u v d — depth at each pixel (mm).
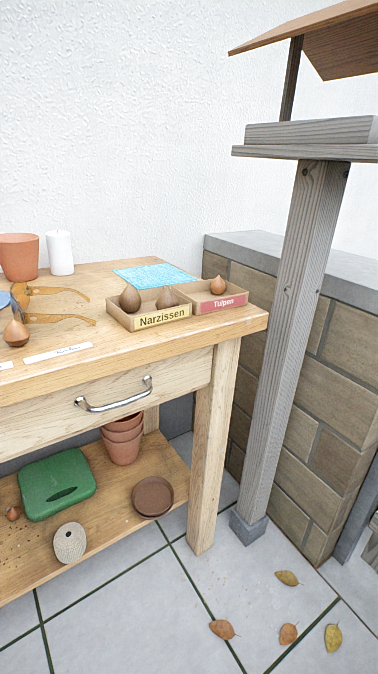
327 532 963
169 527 1140
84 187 867
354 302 735
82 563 1026
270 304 949
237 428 1230
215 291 732
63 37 719
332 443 875
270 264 916
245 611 936
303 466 985
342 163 593
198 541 1016
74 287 755
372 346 723
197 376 709
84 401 559
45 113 757
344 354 785
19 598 938
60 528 827
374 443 841
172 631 889
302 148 543
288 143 568
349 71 665
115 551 1062
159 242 1056
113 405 557
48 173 809
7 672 804
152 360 559
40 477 1004
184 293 736
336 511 916
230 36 912
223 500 1240
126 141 877
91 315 627
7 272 752
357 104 1280
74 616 907
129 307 618
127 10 761
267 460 930
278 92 1067
